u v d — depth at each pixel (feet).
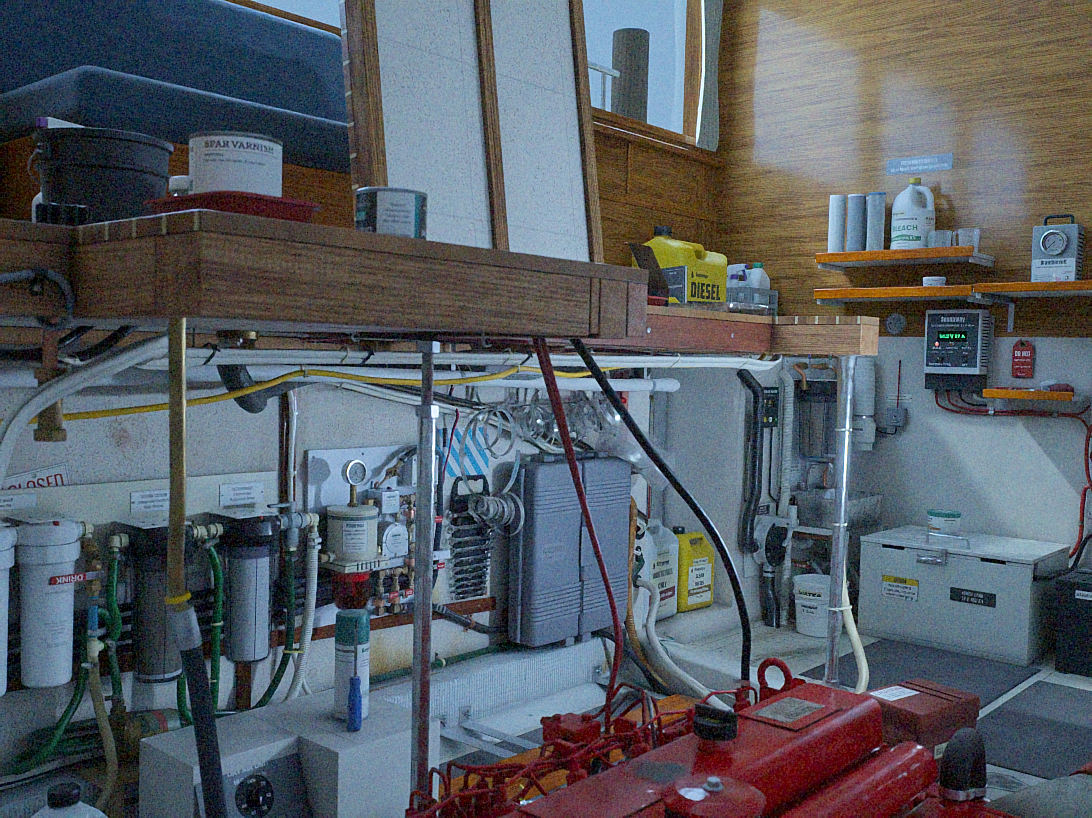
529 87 7.262
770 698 5.267
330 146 8.042
